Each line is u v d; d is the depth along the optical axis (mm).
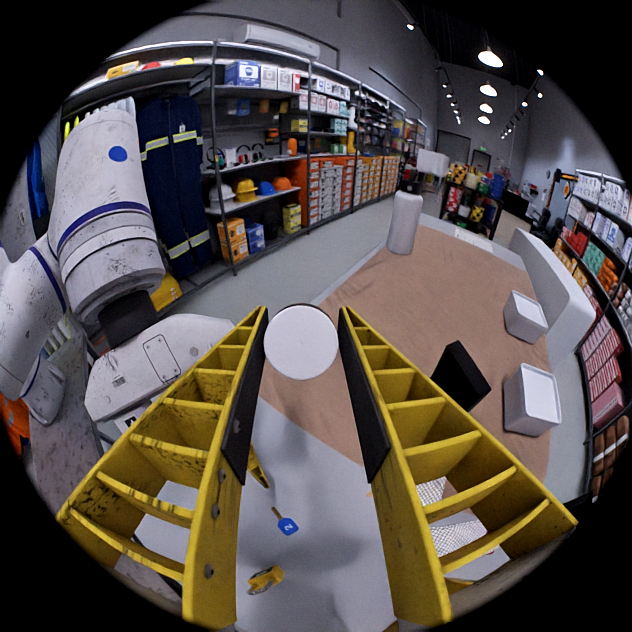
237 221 1865
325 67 1415
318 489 245
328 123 2583
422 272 635
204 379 60
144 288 140
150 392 132
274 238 2457
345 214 3443
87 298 91
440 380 335
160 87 762
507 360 393
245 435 55
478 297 560
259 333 84
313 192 2503
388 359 77
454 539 151
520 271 723
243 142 1819
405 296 546
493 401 326
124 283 112
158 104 774
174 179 1292
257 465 179
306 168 2240
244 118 1637
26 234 131
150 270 130
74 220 76
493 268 705
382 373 63
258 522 203
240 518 204
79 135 56
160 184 1211
